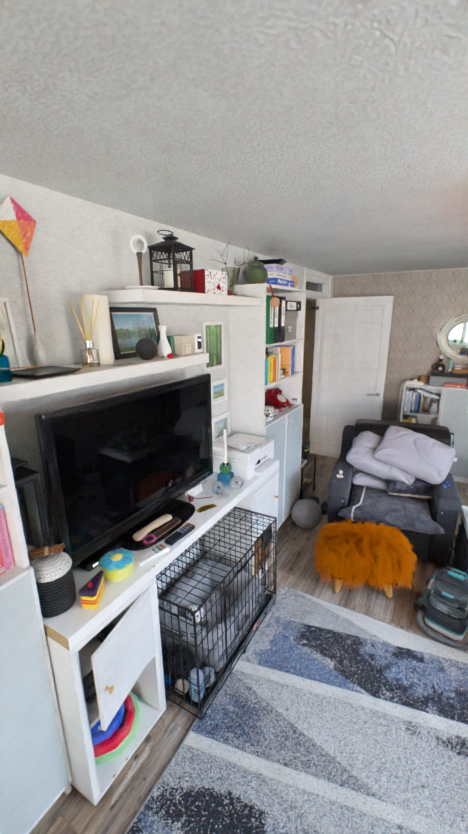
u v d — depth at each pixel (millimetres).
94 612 1293
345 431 3413
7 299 1274
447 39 640
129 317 1766
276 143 1020
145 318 1857
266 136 980
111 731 1545
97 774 1485
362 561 2323
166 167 1177
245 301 2230
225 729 1668
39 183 1306
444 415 3985
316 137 988
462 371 3868
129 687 1441
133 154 1080
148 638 1554
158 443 1796
